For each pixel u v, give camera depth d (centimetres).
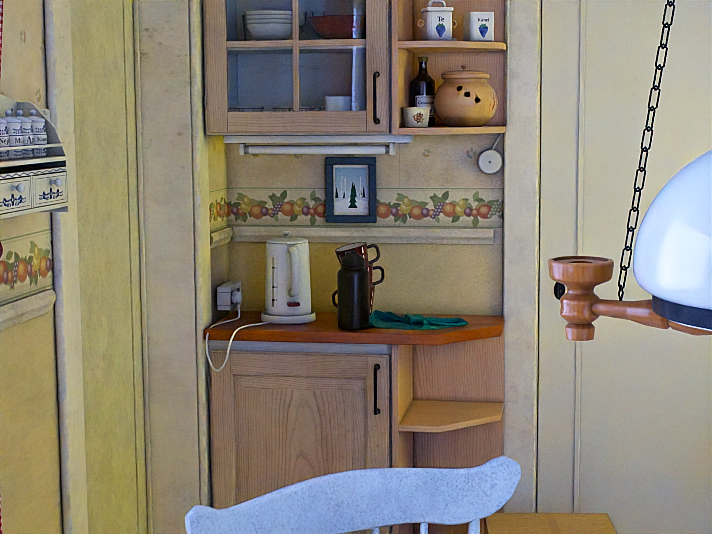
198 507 193.1
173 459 372.8
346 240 392.9
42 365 261.7
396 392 361.2
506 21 375.8
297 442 368.0
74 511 274.0
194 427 370.5
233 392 369.8
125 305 356.3
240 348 369.4
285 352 365.7
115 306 348.5
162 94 360.0
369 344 362.8
